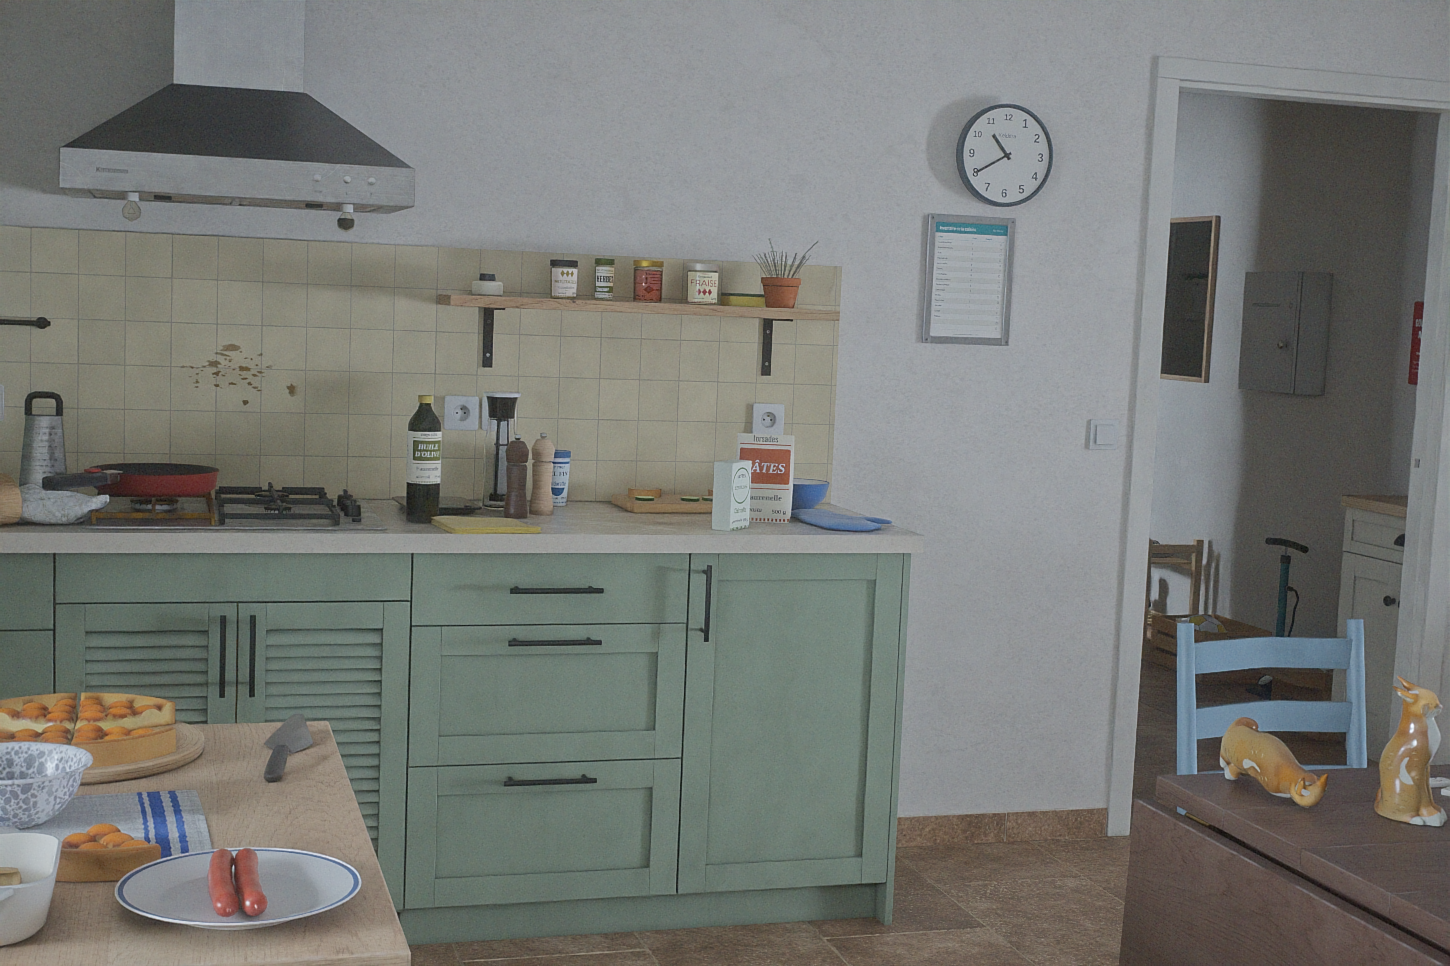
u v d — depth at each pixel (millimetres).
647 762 4006
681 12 4430
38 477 4001
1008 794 4921
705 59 4459
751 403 4580
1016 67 4694
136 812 1831
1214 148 7686
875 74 4588
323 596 3765
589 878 3997
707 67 4463
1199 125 7800
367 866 1694
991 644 4856
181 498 4152
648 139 4441
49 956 1439
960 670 4839
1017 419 4805
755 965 3927
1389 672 5832
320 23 4194
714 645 4020
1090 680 4953
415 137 4283
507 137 4344
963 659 4838
